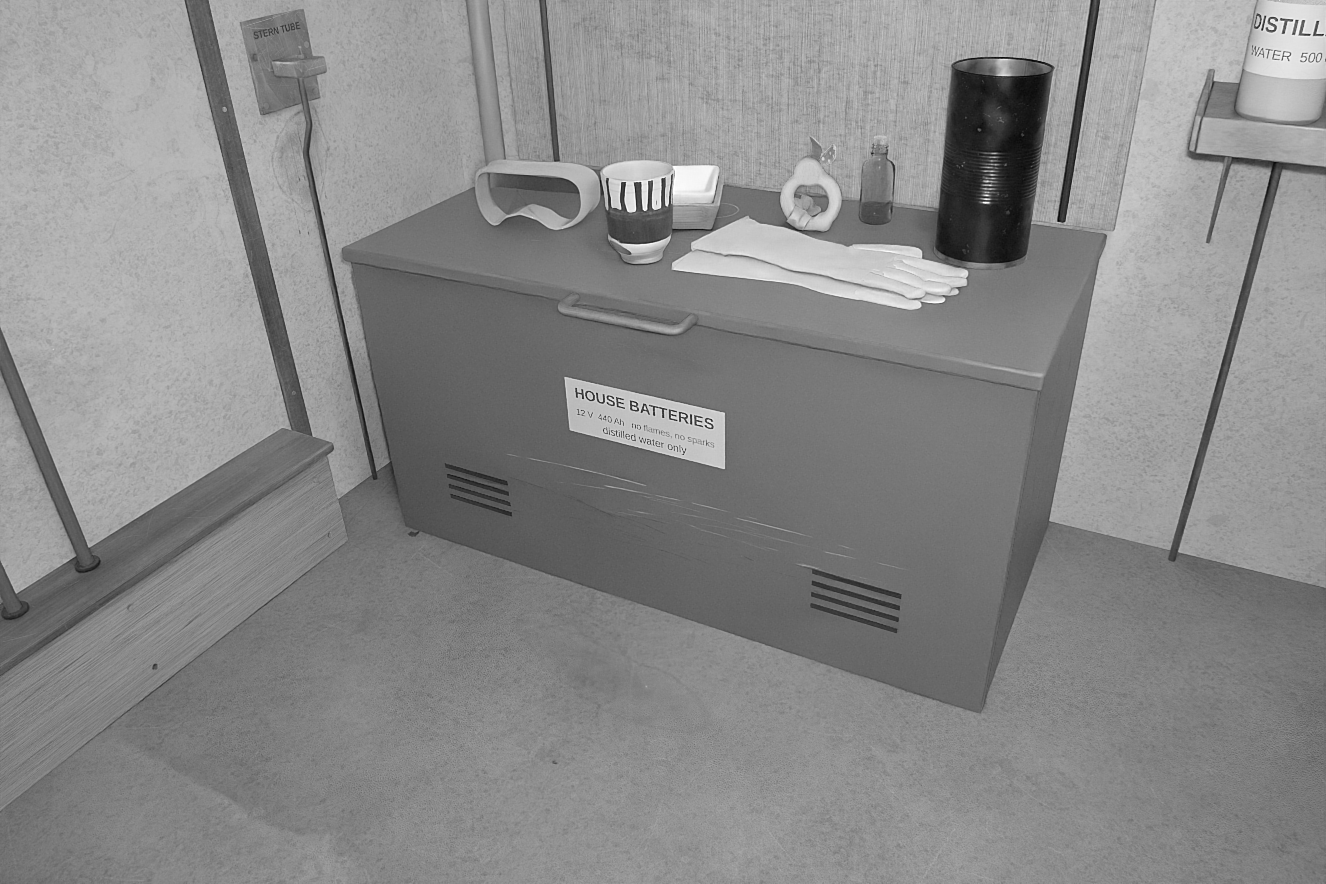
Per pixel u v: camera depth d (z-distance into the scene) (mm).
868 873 923
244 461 1293
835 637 1132
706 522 1143
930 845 946
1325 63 825
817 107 1249
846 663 1142
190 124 1142
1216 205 997
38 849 975
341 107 1336
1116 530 1337
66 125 1014
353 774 1048
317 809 1011
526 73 1430
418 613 1268
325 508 1352
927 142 1204
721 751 1057
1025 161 1010
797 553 1100
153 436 1192
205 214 1188
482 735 1089
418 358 1247
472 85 1499
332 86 1314
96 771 1061
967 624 1034
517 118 1474
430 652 1206
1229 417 1194
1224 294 1132
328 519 1362
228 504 1208
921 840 951
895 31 1160
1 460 1032
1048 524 1373
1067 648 1165
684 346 1041
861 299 1009
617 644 1205
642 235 1084
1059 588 1257
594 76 1379
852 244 1145
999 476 935
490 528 1338
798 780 1020
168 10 1084
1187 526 1285
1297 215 1057
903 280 1017
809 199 1197
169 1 1082
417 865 950
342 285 1412
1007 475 931
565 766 1048
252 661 1203
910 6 1138
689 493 1135
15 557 1068
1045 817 966
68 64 1001
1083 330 1179
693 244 1125
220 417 1275
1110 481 1308
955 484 962
